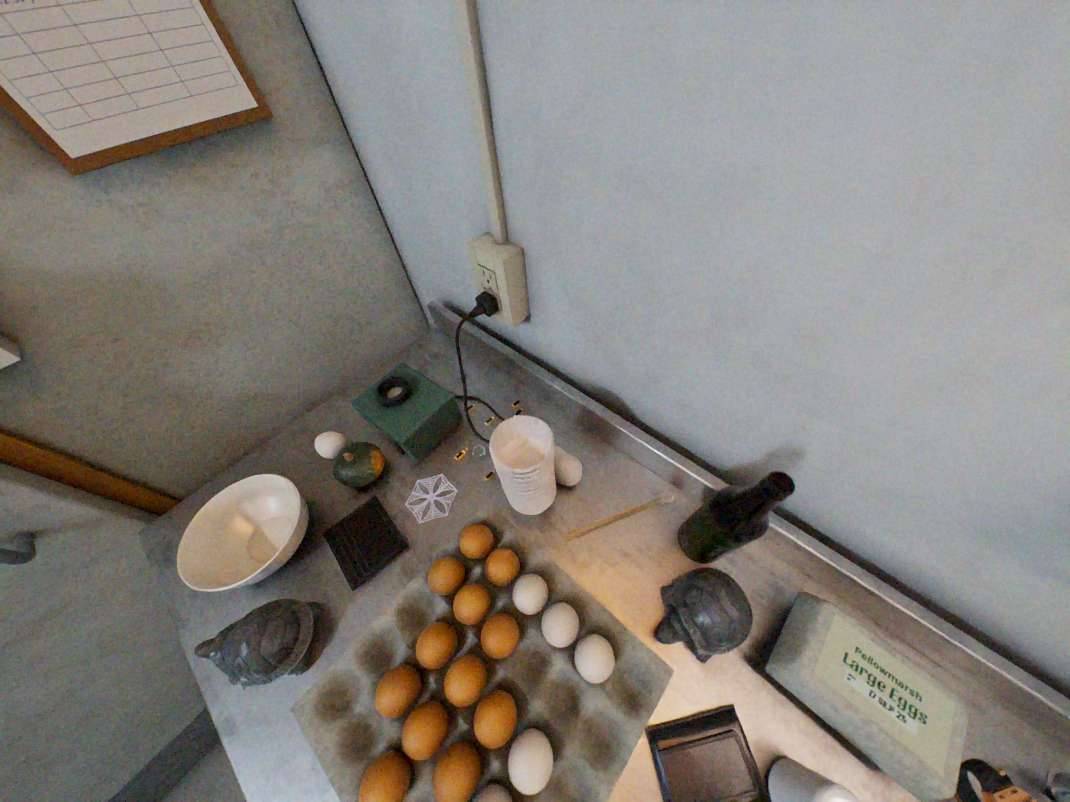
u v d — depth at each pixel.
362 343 0.776
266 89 0.460
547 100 0.308
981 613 0.351
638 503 0.507
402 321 0.829
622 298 0.402
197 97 0.406
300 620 0.407
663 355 0.418
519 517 0.501
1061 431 0.221
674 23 0.219
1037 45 0.144
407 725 0.331
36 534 0.466
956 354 0.233
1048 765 0.331
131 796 0.847
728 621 0.362
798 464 0.388
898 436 0.294
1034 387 0.216
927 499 0.313
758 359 0.337
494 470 0.536
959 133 0.174
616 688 0.376
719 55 0.215
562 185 0.356
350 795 0.322
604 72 0.264
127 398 0.512
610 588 0.443
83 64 0.337
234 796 0.946
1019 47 0.148
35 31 0.309
